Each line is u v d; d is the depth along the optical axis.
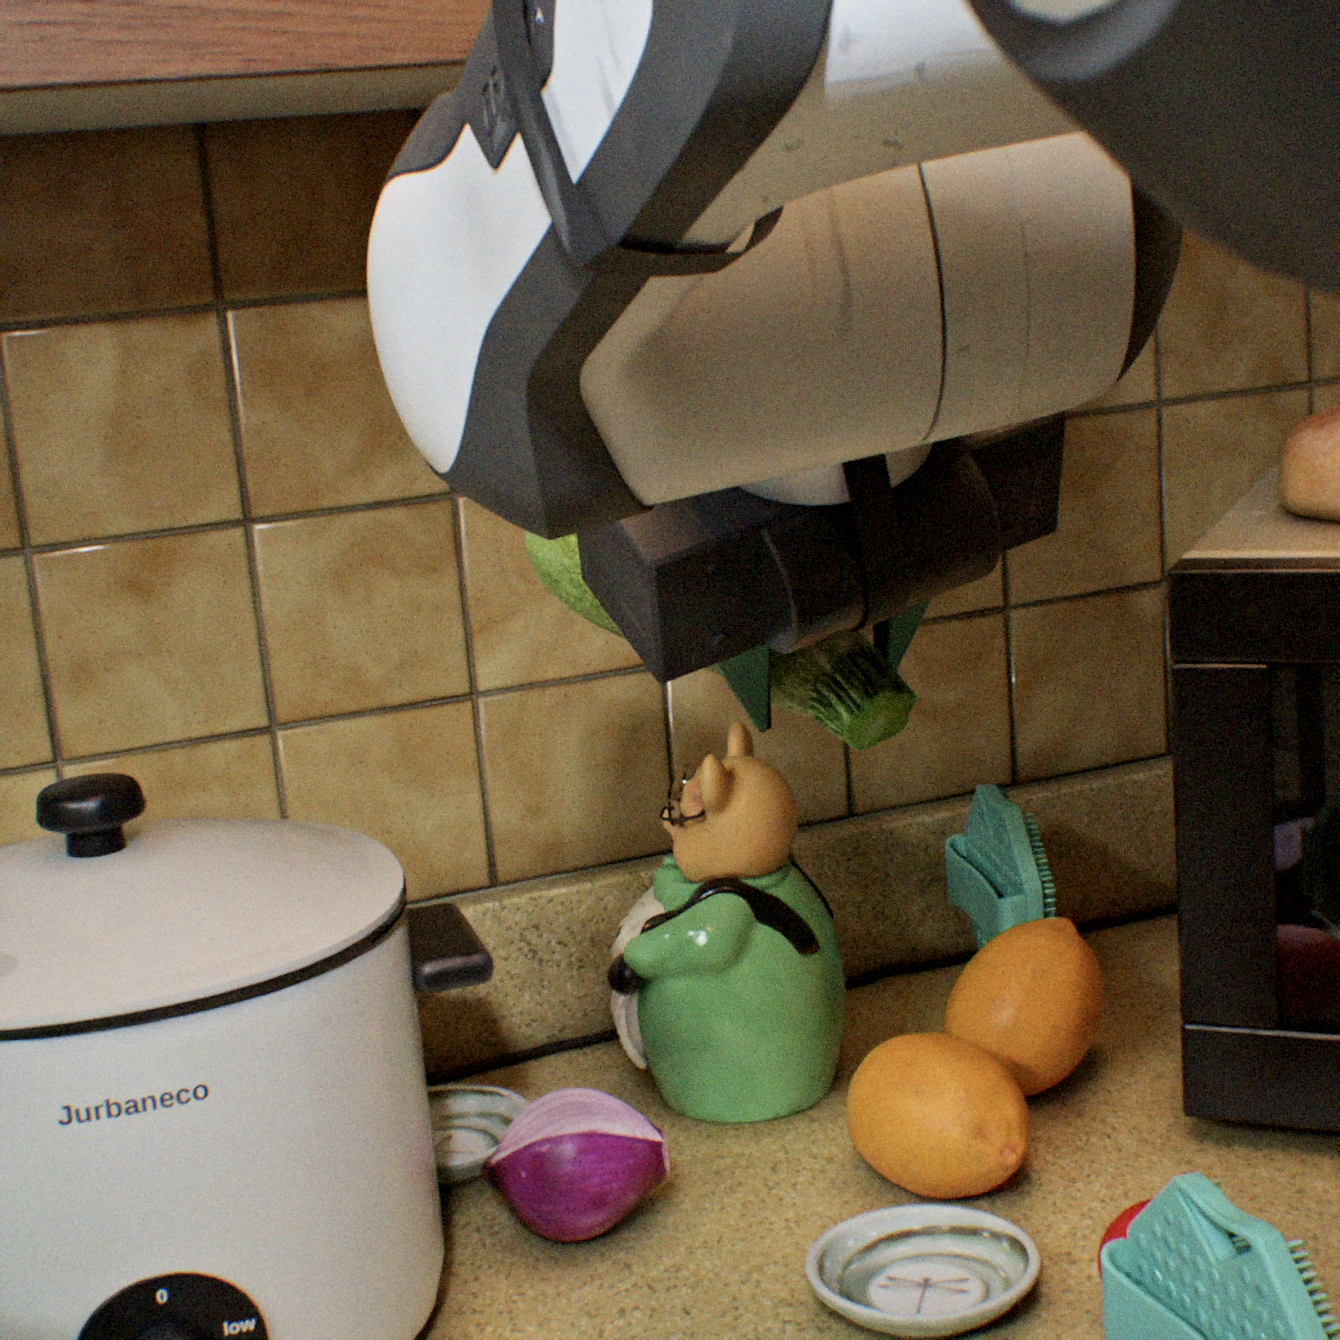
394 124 1.111
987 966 1.087
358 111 1.092
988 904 1.188
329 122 1.098
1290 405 1.346
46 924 0.817
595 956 1.212
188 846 0.882
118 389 1.084
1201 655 0.972
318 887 0.862
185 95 0.837
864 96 0.304
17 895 0.838
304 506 1.128
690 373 0.449
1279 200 0.103
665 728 1.228
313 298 1.114
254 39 0.757
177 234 1.081
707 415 0.459
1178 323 1.306
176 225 1.080
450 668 1.173
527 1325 0.915
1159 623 1.339
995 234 0.456
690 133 0.319
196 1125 0.793
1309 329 1.343
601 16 0.332
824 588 0.622
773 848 1.081
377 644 1.156
